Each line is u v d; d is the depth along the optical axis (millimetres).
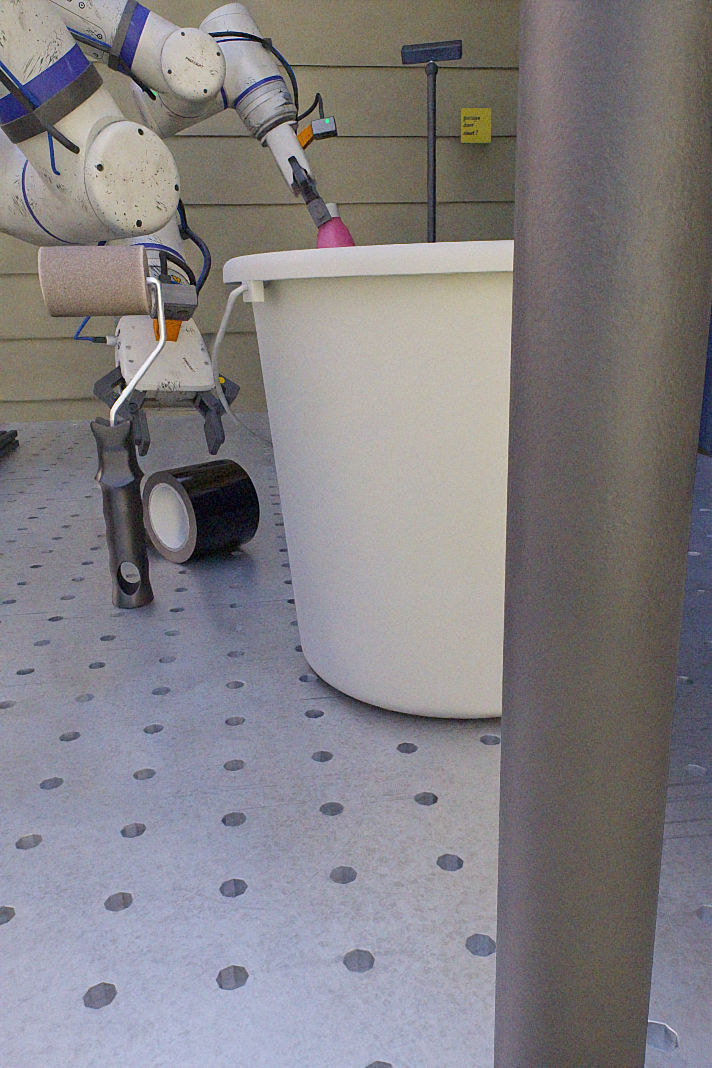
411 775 456
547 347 74
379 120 2038
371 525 472
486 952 345
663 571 78
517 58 2048
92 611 710
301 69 1986
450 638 482
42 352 2067
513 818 90
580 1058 93
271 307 477
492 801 431
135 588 724
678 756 469
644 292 70
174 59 1255
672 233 69
